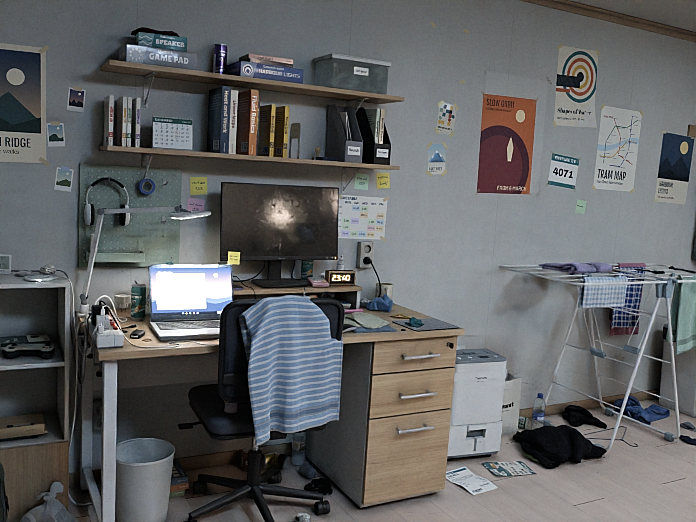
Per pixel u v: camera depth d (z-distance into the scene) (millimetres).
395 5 3091
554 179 3692
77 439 2692
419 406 2687
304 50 2916
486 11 3332
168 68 2463
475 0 3292
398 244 3277
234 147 2633
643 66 3899
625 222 4005
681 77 4065
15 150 2446
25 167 2471
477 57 3344
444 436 2769
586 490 2957
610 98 3809
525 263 3678
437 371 2705
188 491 2732
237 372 2232
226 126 2601
